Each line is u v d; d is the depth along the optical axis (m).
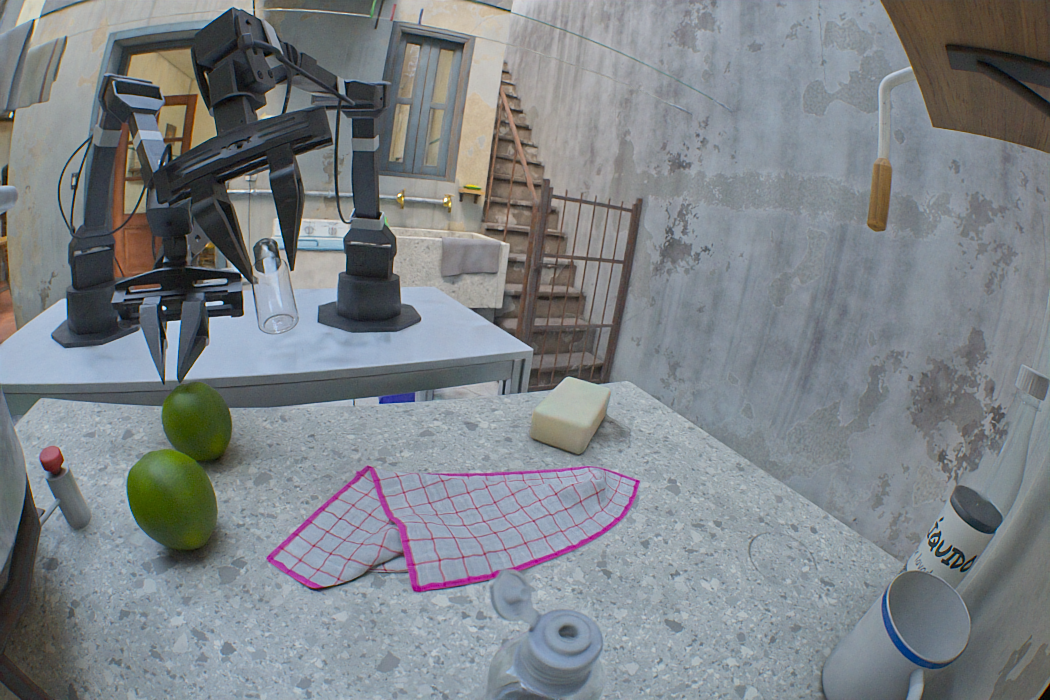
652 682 0.157
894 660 0.080
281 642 0.149
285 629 0.159
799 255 1.401
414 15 2.126
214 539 0.203
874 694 0.078
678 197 2.032
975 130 0.120
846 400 1.185
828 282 1.279
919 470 0.843
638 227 2.338
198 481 0.192
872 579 0.200
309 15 1.836
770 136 1.469
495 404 0.497
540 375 2.412
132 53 1.397
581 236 2.889
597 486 0.328
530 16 3.574
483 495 0.319
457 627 0.194
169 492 0.167
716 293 1.825
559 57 3.090
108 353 0.379
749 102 1.542
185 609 0.138
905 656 0.075
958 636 0.064
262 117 1.940
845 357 1.204
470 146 2.596
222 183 0.244
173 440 0.244
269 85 0.243
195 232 0.353
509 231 2.827
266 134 0.248
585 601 0.224
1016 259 0.522
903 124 0.879
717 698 0.137
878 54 0.887
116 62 1.321
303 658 0.144
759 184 1.560
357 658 0.156
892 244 1.008
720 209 1.780
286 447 0.334
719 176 1.768
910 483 0.867
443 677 0.157
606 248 2.627
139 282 0.272
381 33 2.085
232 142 0.226
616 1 2.332
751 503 0.332
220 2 1.512
